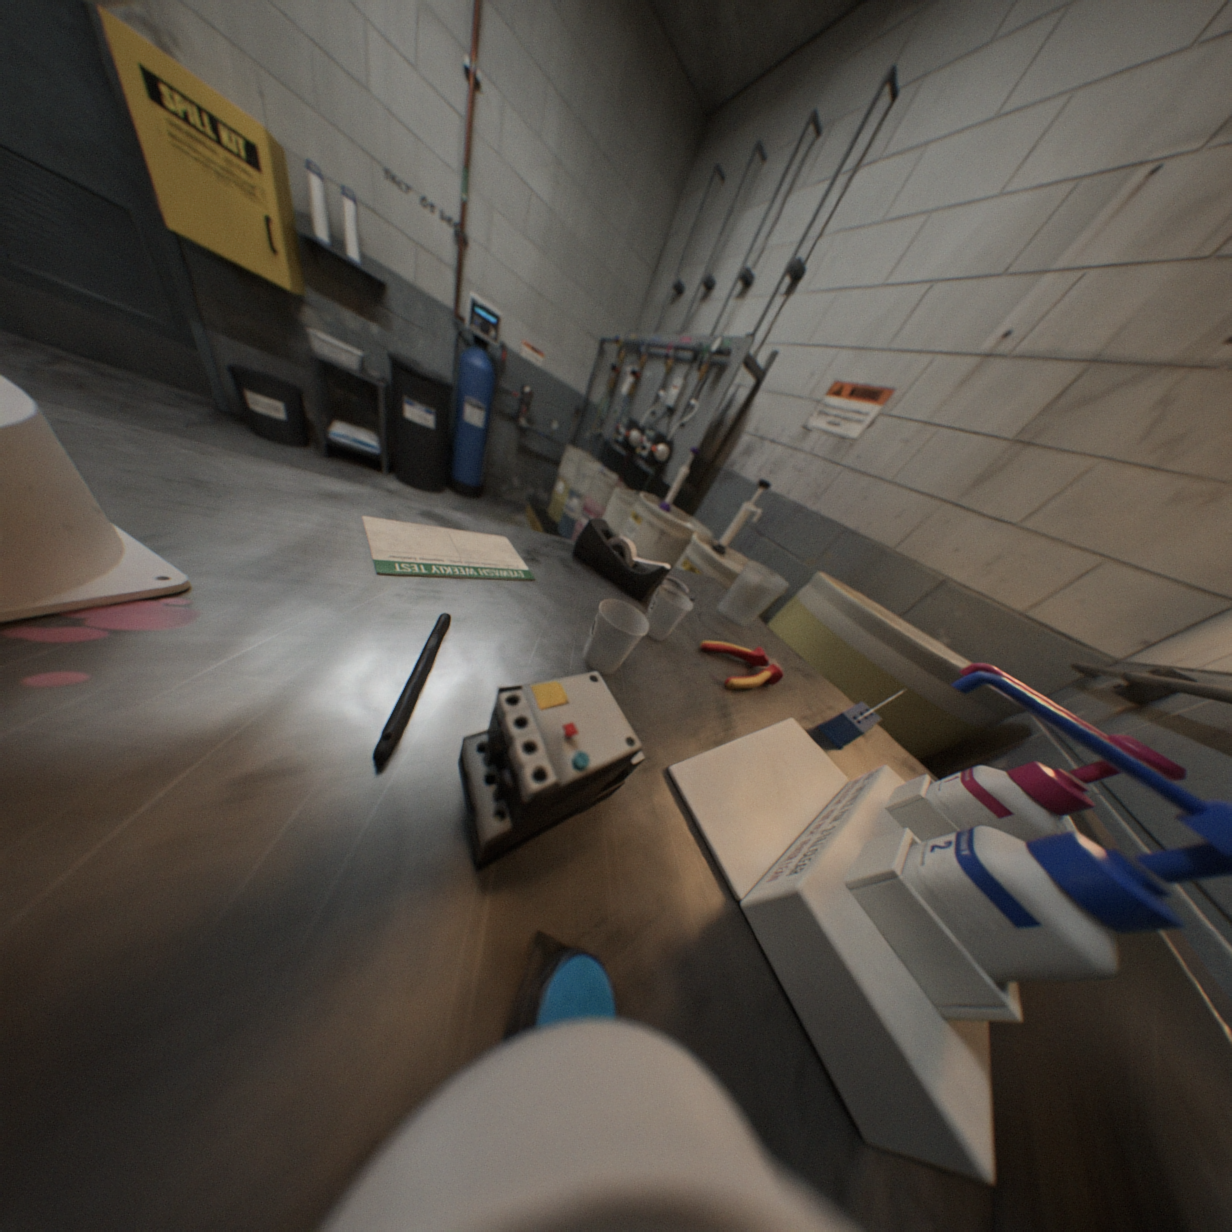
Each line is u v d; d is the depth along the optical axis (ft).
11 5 3.657
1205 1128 0.361
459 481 8.110
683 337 5.559
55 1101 0.217
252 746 0.411
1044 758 1.635
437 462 7.285
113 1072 0.232
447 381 6.490
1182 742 1.134
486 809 0.345
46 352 5.040
